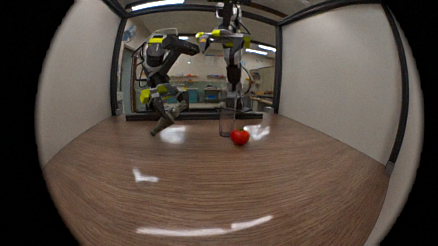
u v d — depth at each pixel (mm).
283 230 124
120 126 453
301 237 103
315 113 604
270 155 347
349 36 300
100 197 110
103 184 142
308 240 94
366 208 91
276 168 286
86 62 270
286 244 98
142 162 256
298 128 605
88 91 339
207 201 184
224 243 109
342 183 193
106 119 521
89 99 356
